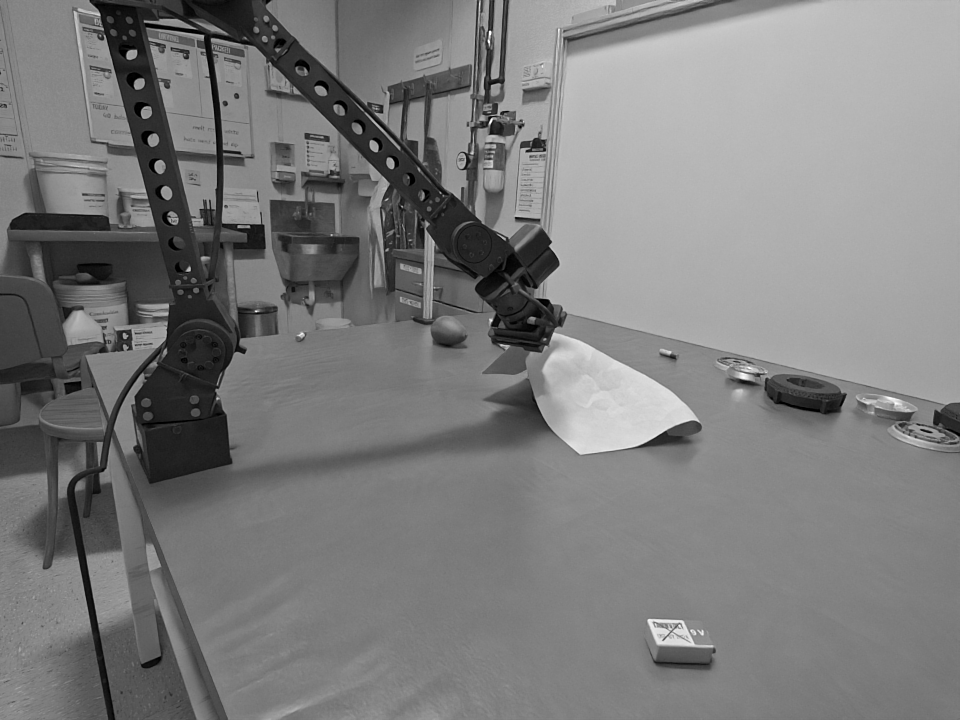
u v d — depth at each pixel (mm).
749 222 1288
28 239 2167
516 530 557
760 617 454
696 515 605
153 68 546
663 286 1488
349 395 914
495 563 503
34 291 1636
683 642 399
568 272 1745
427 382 1004
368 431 775
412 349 1226
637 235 1529
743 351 1342
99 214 2568
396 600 449
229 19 542
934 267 1036
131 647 1286
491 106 2133
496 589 469
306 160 3385
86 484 1739
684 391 1040
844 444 829
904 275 1073
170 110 2862
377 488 622
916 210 1045
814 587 496
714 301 1382
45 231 2194
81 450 2225
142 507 580
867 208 1105
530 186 2186
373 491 615
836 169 1137
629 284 1572
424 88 2651
